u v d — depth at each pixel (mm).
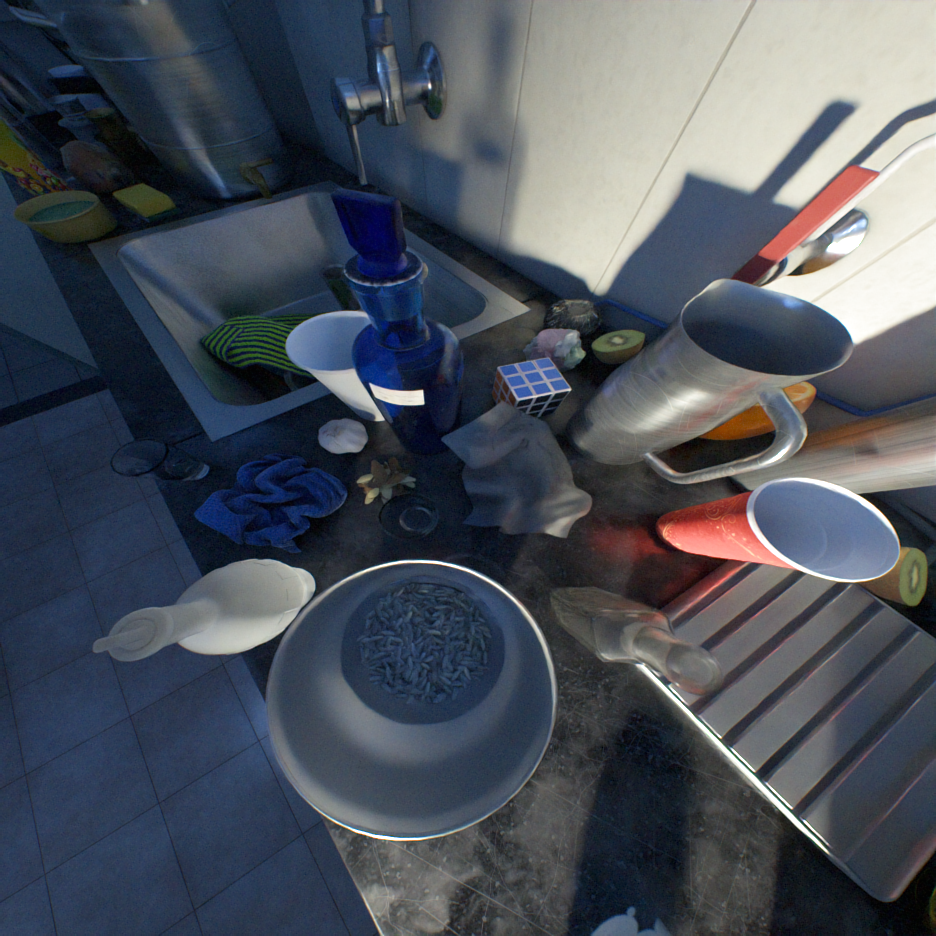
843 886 174
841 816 172
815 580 226
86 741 836
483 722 188
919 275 186
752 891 174
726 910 171
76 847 747
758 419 232
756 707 208
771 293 166
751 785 194
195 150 466
